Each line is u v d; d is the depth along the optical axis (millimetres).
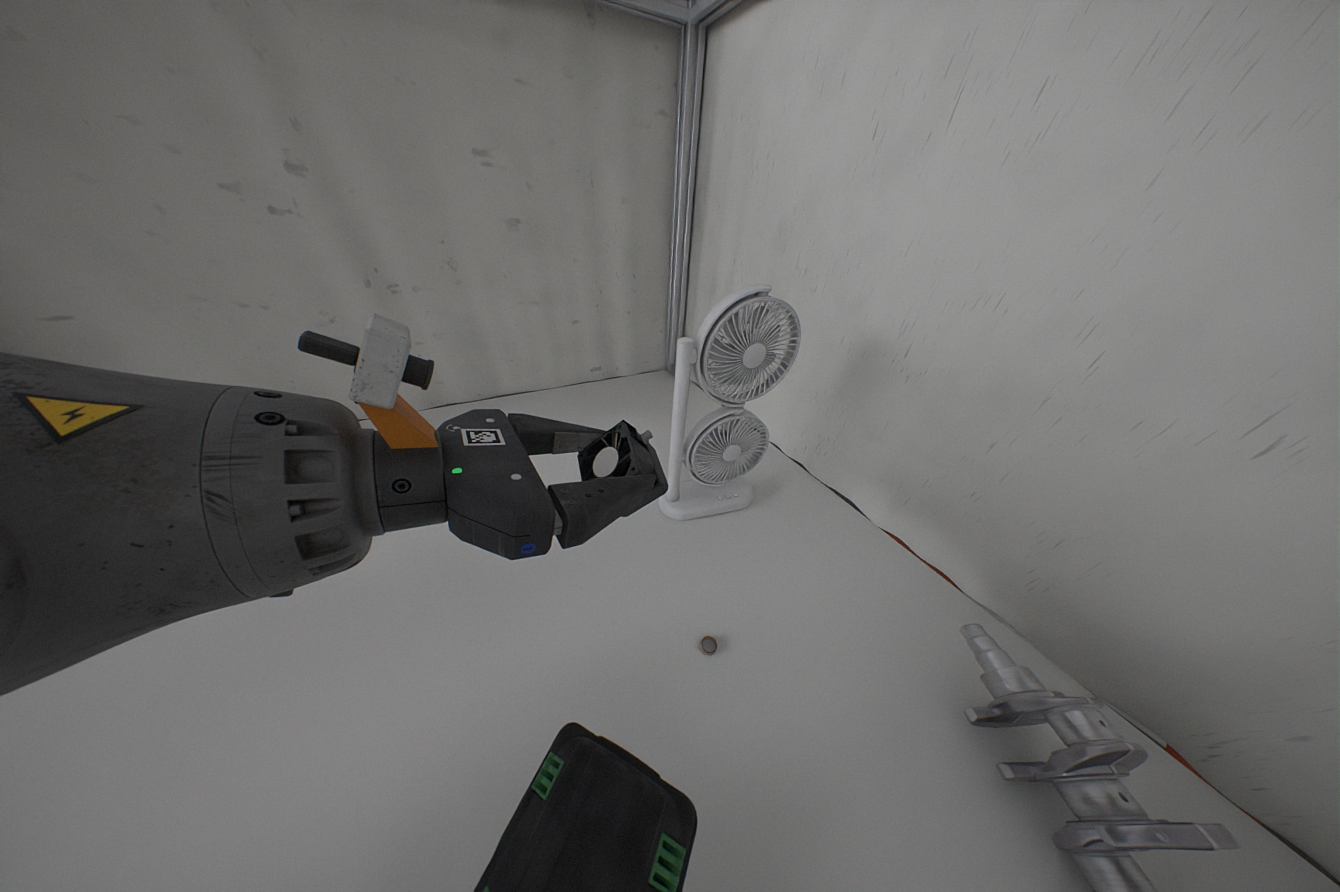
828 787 298
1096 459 324
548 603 426
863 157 435
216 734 311
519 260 721
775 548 511
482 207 644
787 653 388
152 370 572
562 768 131
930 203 385
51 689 334
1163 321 271
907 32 365
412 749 308
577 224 730
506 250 700
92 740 305
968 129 342
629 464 279
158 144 454
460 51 522
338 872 250
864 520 566
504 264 713
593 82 613
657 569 473
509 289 745
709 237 762
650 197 765
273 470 125
